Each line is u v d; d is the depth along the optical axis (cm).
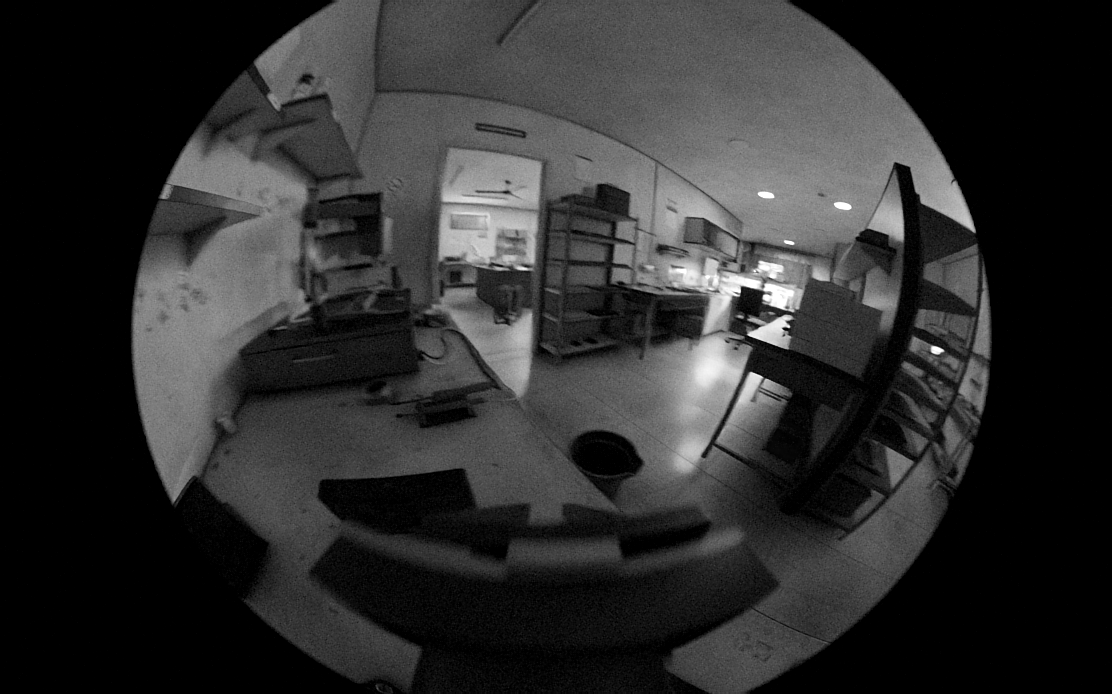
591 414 157.0
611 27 41.3
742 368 239.1
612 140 201.3
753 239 579.0
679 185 280.1
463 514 5.4
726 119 109.5
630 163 224.8
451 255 616.8
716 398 178.1
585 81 102.7
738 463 106.1
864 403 41.7
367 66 36.6
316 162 41.9
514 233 657.7
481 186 418.4
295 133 19.7
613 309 288.4
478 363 58.7
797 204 215.7
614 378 207.9
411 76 71.1
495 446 32.9
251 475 10.8
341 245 88.0
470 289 625.9
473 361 59.5
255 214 16.0
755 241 598.5
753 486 87.2
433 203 147.1
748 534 60.1
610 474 106.4
